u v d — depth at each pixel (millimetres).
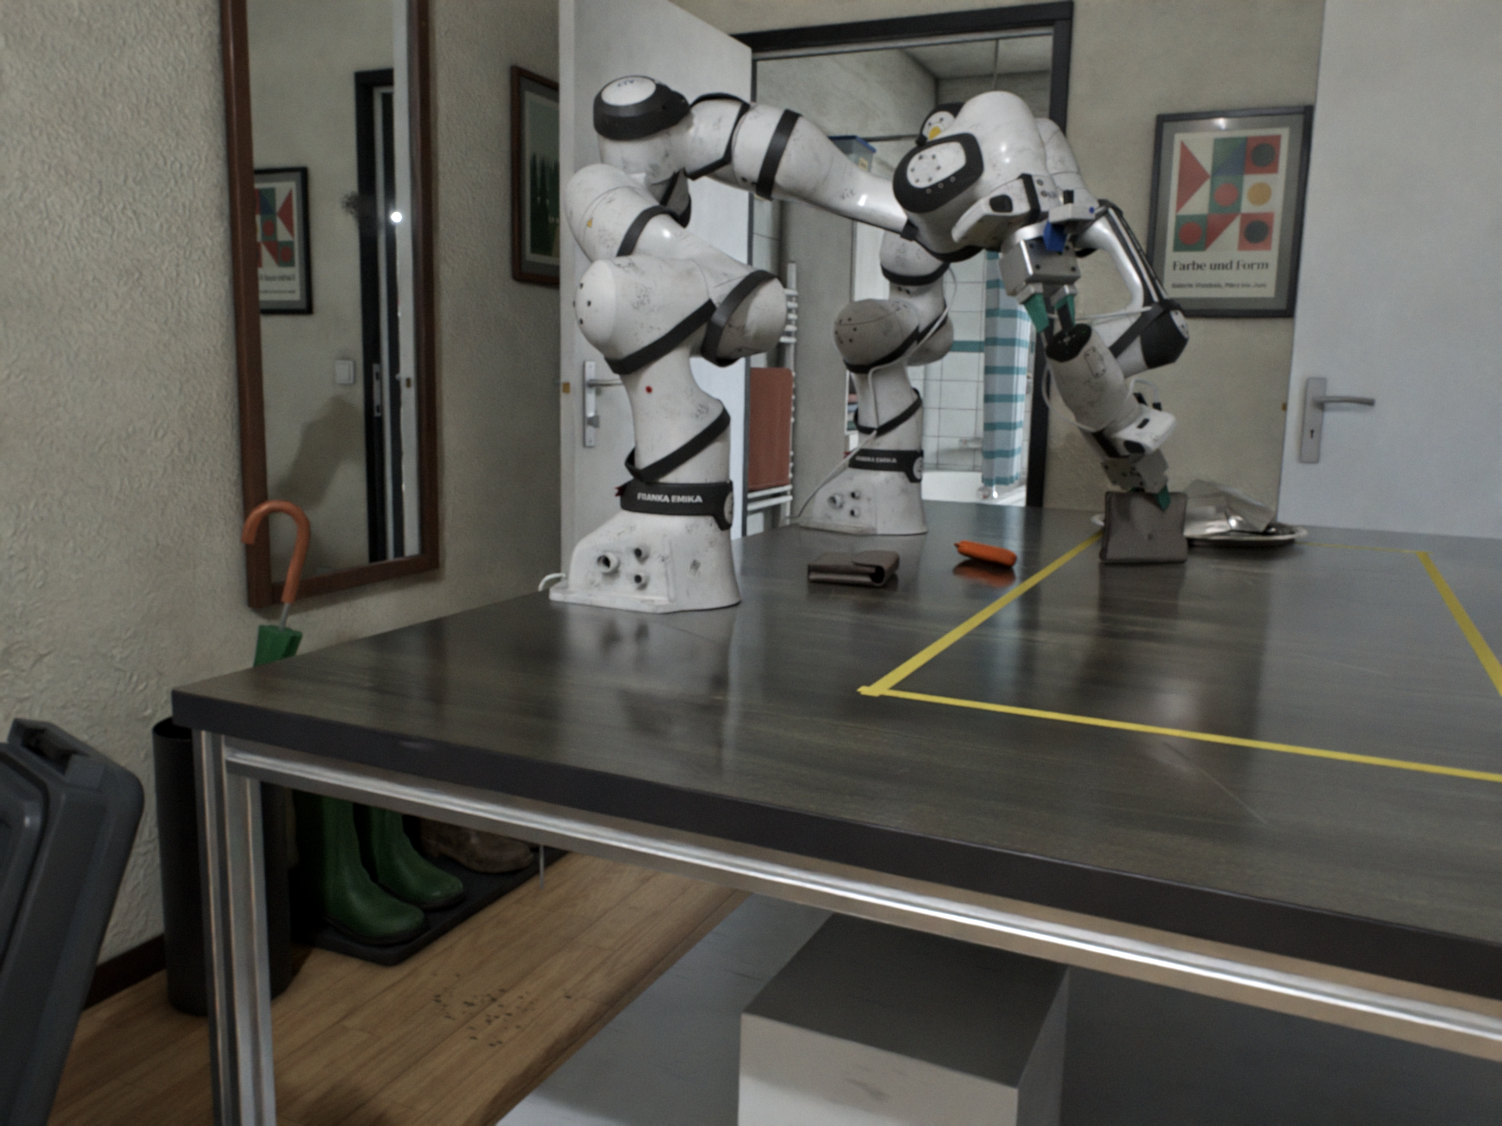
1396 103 2668
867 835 714
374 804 898
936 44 3318
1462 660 1170
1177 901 640
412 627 1209
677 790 768
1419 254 2696
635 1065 1475
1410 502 2774
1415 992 605
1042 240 1348
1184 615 1362
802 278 4422
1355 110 2695
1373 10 2656
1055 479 3236
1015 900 690
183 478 2098
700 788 764
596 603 1337
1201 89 2961
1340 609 1420
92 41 1872
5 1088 886
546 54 2988
